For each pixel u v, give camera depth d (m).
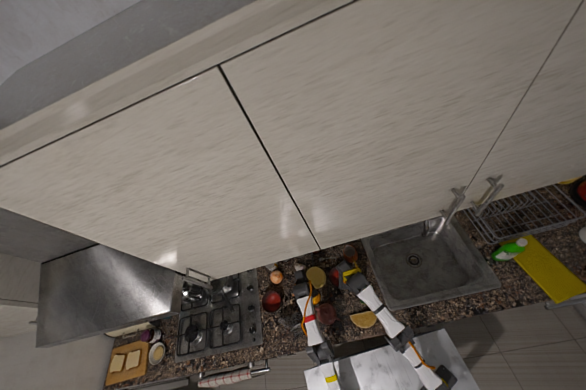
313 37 0.275
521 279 1.057
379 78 0.332
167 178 0.425
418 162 0.510
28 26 0.468
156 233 0.573
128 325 0.773
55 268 0.773
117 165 0.382
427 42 0.301
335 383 0.919
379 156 0.472
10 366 1.111
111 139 0.341
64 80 0.306
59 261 0.768
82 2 0.452
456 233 1.250
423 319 1.096
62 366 1.293
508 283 1.064
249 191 0.496
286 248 0.785
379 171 0.514
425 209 0.713
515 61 0.345
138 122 0.327
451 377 0.964
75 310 0.778
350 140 0.422
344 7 0.256
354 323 1.161
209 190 0.472
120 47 0.301
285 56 0.287
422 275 1.337
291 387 1.862
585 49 0.348
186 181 0.440
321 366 0.927
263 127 0.368
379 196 0.603
